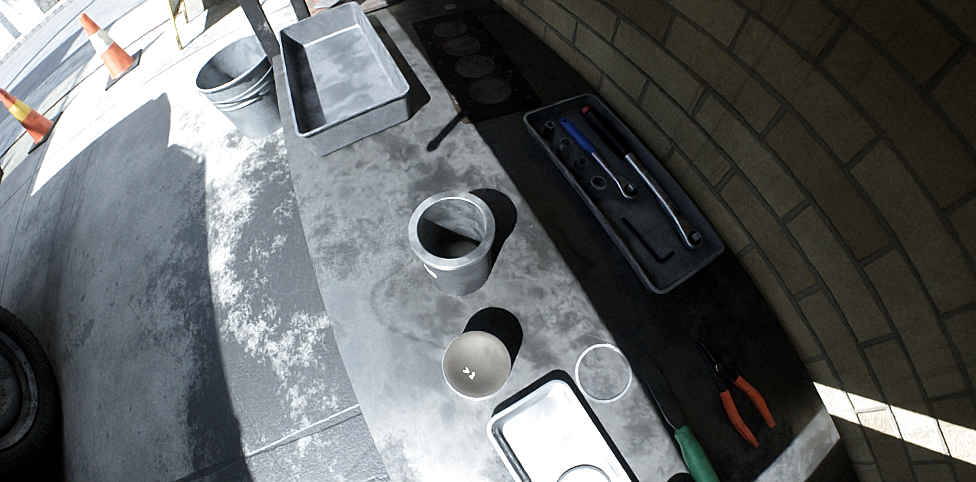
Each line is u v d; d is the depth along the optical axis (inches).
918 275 9.18
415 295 18.51
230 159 36.72
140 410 24.36
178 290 29.67
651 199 20.66
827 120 11.43
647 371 16.38
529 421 15.71
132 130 41.75
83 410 23.61
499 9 30.52
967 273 6.79
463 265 14.47
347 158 22.56
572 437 15.32
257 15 24.54
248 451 23.67
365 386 16.56
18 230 34.98
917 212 8.60
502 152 22.39
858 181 11.05
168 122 41.30
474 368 14.68
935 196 7.60
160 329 27.89
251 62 35.86
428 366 16.98
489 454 15.21
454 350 14.92
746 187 17.87
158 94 45.28
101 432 22.91
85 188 37.21
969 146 5.61
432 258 14.61
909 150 8.16
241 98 31.38
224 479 22.50
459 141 22.86
